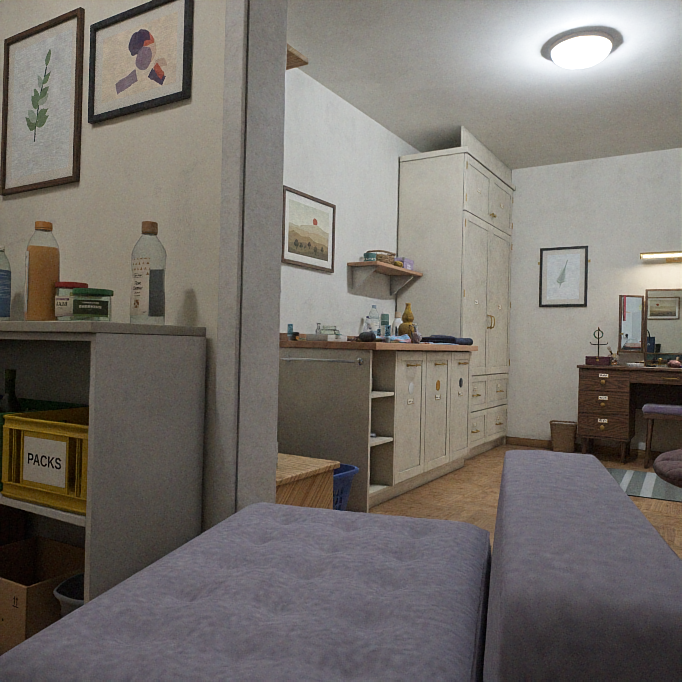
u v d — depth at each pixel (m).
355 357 3.158
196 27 1.648
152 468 1.437
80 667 0.719
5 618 1.513
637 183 5.026
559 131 4.570
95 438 1.303
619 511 0.824
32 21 2.050
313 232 3.765
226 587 0.963
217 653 0.776
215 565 1.083
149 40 1.734
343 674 0.744
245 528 1.264
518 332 5.510
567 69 3.559
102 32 1.844
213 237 1.599
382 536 1.229
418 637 0.802
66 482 1.374
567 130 4.545
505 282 5.372
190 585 0.981
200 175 1.628
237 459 1.539
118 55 1.803
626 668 0.518
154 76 1.719
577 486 0.960
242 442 1.550
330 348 3.229
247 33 1.552
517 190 5.543
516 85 3.791
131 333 1.380
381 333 3.923
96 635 0.799
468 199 4.529
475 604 0.961
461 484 3.852
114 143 1.815
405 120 4.421
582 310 5.229
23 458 1.457
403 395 3.463
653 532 0.731
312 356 3.299
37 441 1.431
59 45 1.956
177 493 1.505
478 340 4.784
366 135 4.342
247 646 0.795
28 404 1.907
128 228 1.774
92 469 1.299
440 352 3.904
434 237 4.601
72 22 1.923
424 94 3.958
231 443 1.530
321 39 3.277
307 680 0.700
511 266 5.556
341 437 3.192
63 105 1.938
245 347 1.554
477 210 4.702
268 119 1.620
